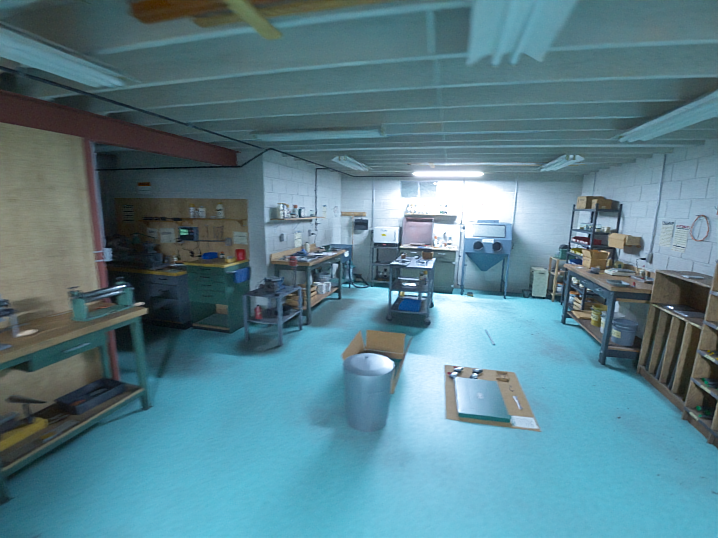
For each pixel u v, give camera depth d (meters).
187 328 4.484
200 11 1.192
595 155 4.162
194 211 4.631
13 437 1.949
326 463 2.172
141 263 4.786
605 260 4.500
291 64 1.695
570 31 1.375
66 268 2.447
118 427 2.451
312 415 2.680
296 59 1.684
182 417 2.601
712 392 2.372
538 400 2.946
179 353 3.733
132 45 1.457
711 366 2.543
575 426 2.584
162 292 4.346
